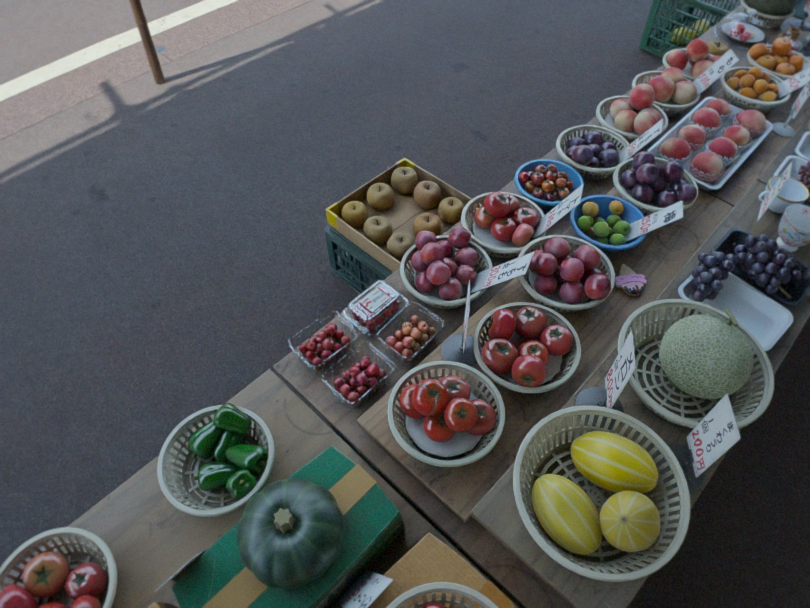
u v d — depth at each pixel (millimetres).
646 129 1547
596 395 998
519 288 1244
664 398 997
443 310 1263
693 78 1763
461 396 995
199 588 820
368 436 1077
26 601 832
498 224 1329
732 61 1629
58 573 876
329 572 836
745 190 1450
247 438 1074
